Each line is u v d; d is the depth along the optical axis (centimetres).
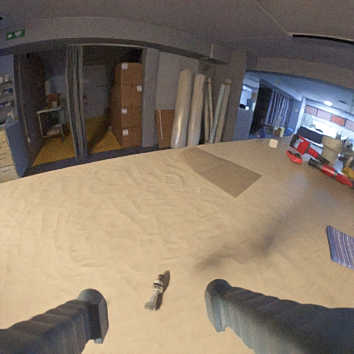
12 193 42.6
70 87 191.0
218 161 82.9
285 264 31.8
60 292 21.3
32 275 21.9
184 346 17.1
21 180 50.8
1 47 80.4
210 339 18.2
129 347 15.9
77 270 26.9
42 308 16.9
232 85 310.4
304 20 86.3
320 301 20.7
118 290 25.3
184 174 69.4
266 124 564.2
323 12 58.4
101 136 376.3
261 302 7.0
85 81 516.6
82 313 7.7
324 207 53.7
